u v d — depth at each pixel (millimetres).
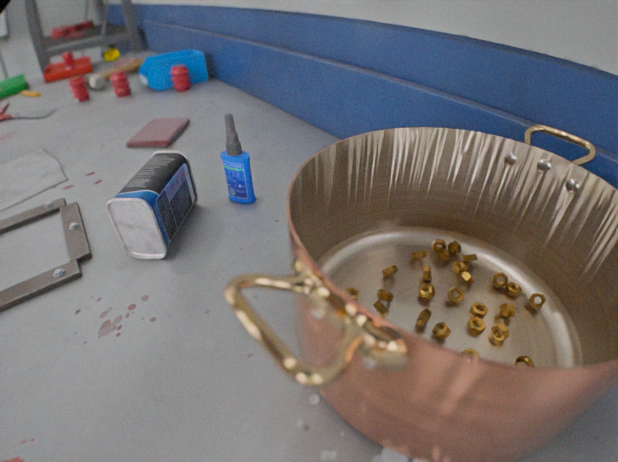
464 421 151
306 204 262
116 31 1420
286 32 639
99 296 310
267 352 118
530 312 295
